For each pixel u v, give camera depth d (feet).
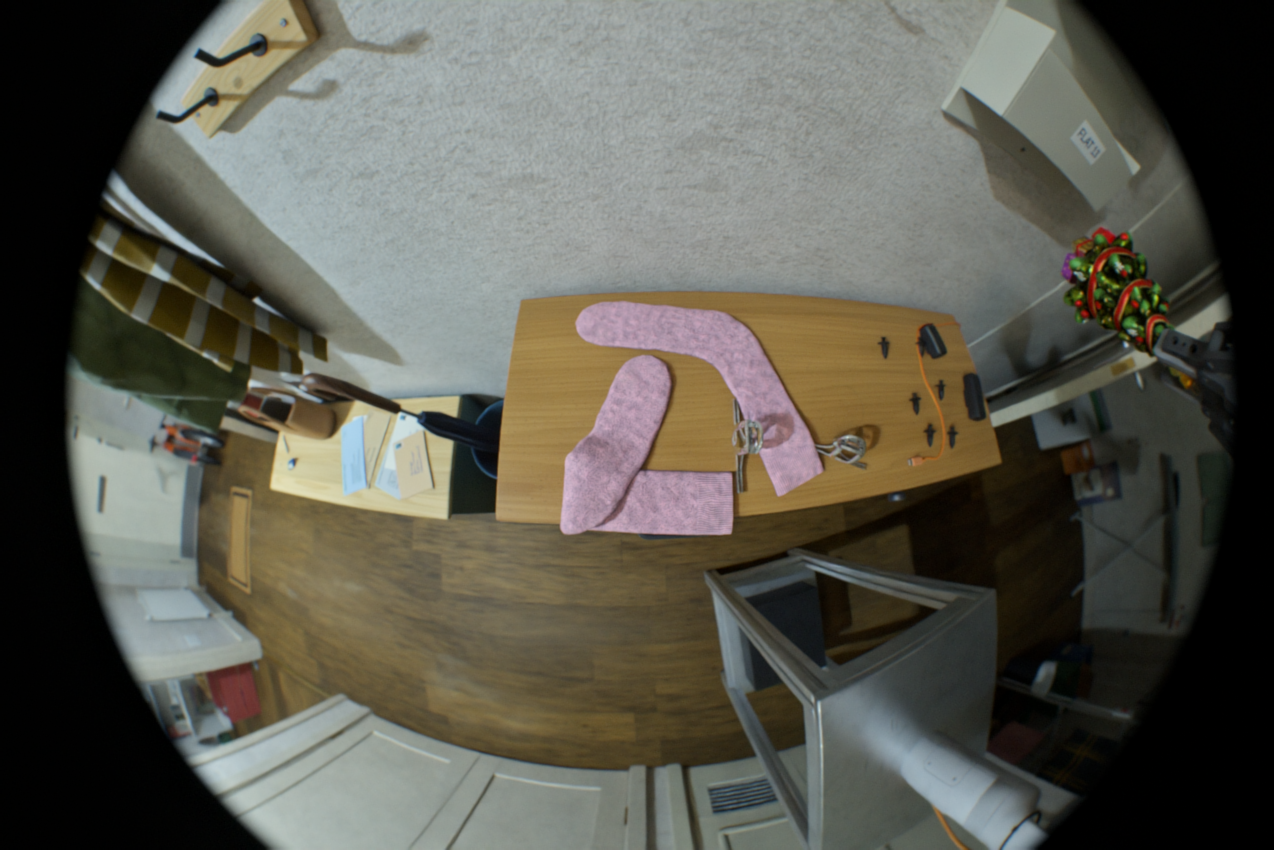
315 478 1.998
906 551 3.246
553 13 0.347
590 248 1.127
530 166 0.752
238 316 0.673
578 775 2.127
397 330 1.486
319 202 0.610
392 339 1.567
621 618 3.049
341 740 1.384
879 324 1.299
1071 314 1.156
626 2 0.342
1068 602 2.413
